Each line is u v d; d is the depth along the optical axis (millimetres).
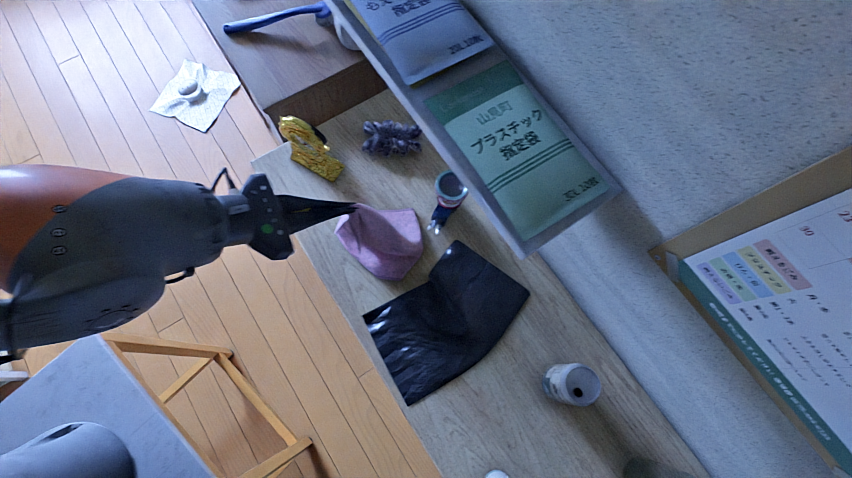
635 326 686
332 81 931
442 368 768
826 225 331
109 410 819
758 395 521
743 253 413
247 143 1788
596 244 652
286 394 1485
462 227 862
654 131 438
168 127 1793
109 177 403
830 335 381
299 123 737
